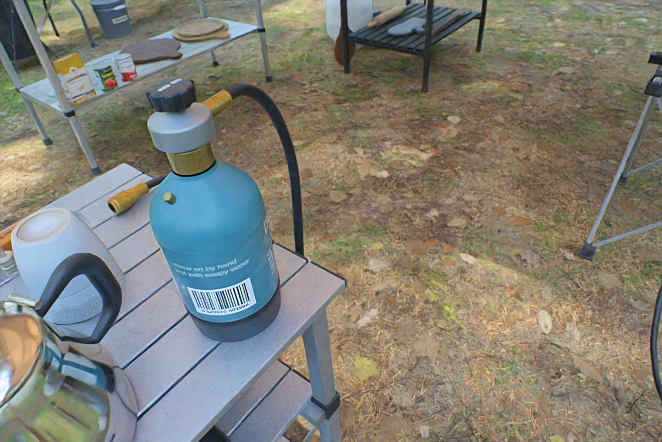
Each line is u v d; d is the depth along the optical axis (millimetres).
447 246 1543
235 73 2835
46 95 1990
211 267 374
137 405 402
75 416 319
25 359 298
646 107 1401
